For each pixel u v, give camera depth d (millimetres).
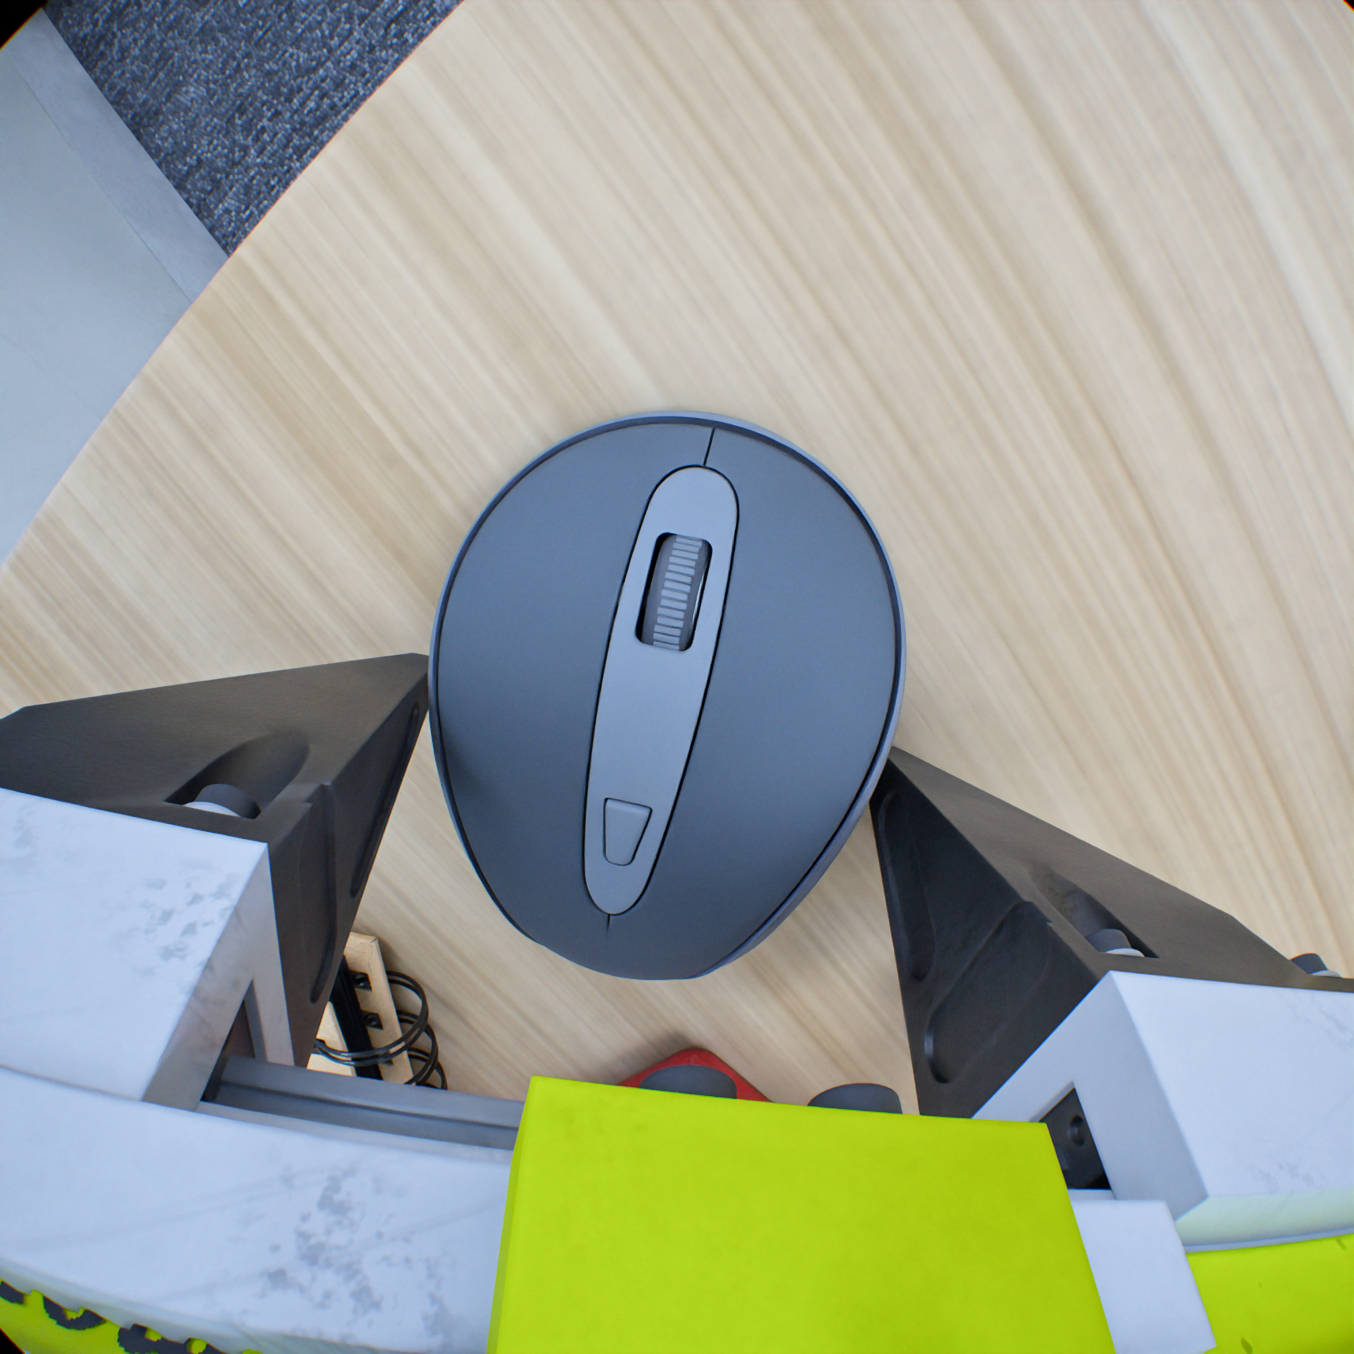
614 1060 183
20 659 158
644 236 108
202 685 87
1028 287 104
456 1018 185
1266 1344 51
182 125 782
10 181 620
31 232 622
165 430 131
